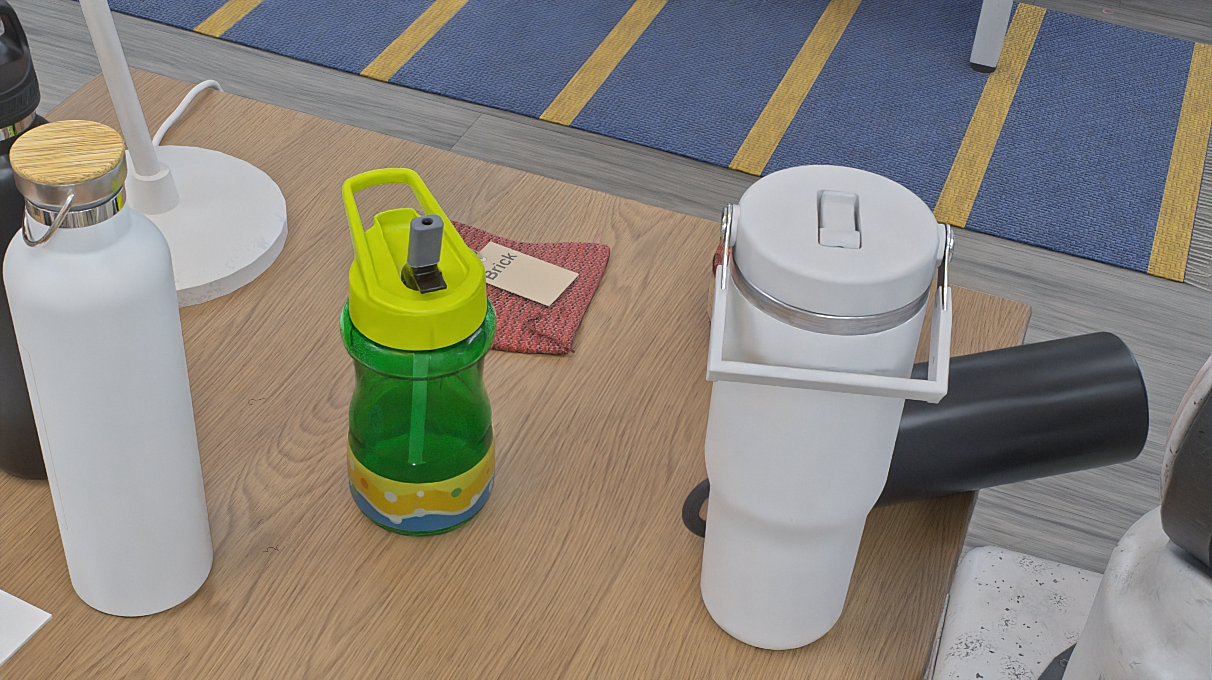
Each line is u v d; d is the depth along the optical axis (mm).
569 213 1127
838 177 725
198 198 1073
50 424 747
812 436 721
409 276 794
